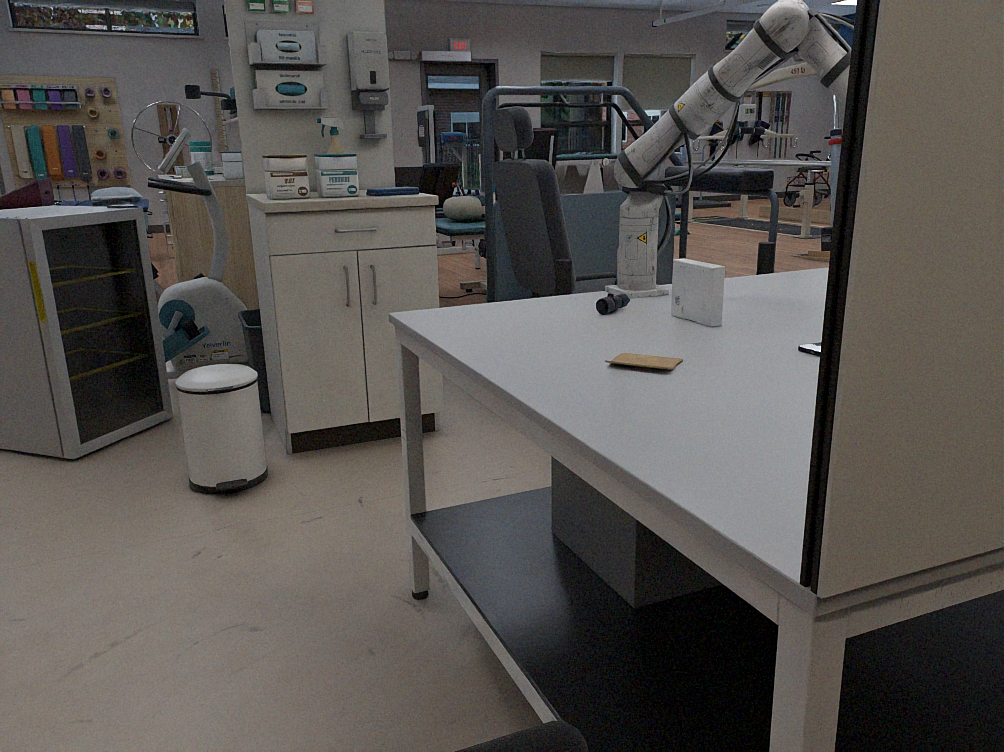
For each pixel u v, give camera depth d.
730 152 13.510
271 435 3.130
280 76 2.953
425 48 11.193
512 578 1.627
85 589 2.075
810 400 1.164
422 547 1.851
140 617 1.945
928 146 0.590
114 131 10.012
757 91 13.389
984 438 0.699
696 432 1.047
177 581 2.099
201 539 2.318
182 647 1.825
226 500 2.567
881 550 0.683
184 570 2.152
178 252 4.269
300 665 1.750
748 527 0.792
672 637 1.428
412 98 11.294
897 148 0.579
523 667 1.355
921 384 0.651
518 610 1.517
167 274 7.107
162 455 2.953
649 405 1.156
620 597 1.553
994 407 0.694
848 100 0.580
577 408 1.150
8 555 2.260
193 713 1.615
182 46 10.080
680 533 0.865
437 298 2.927
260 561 2.187
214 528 2.382
